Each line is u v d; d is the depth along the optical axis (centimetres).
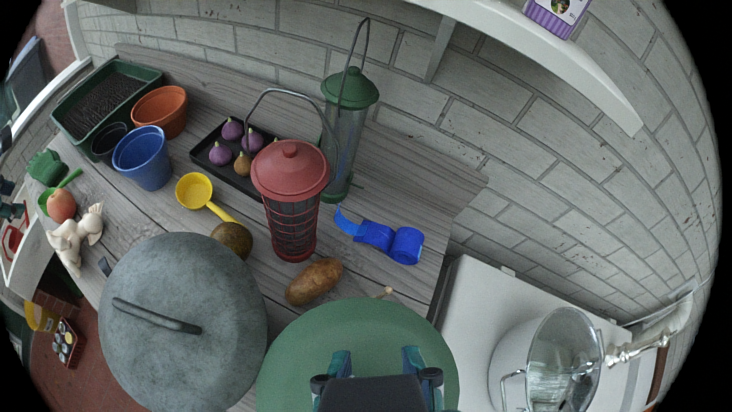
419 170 48.4
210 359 17.7
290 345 20.7
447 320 45.7
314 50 41.3
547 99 30.4
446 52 32.9
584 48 21.9
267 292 40.2
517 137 37.7
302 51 42.3
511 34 13.1
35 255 51.6
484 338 44.0
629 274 43.4
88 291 31.0
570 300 64.0
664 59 13.0
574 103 28.3
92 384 65.5
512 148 39.6
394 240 46.4
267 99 50.1
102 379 70.4
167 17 44.4
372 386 6.9
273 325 37.4
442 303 51.4
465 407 35.8
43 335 62.4
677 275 31.3
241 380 18.2
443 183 48.2
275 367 19.4
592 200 37.6
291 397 17.6
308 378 18.6
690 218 22.0
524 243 55.5
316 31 38.2
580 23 19.8
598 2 15.9
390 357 20.4
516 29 12.7
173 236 24.1
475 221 57.7
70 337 67.0
